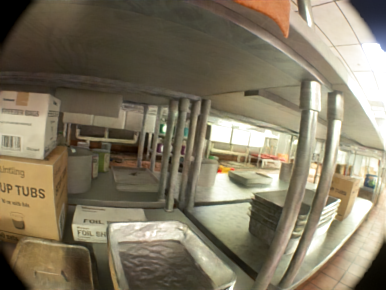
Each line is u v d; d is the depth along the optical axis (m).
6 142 0.383
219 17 0.208
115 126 3.362
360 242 1.020
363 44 1.869
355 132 1.017
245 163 5.457
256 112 1.348
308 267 0.546
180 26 0.284
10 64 0.434
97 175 1.339
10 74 0.527
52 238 0.448
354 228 0.846
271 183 2.064
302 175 0.355
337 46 2.403
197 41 0.339
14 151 0.403
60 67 0.565
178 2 0.184
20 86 0.870
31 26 0.224
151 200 1.128
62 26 0.260
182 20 0.229
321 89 0.371
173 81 0.718
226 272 0.378
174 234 0.586
